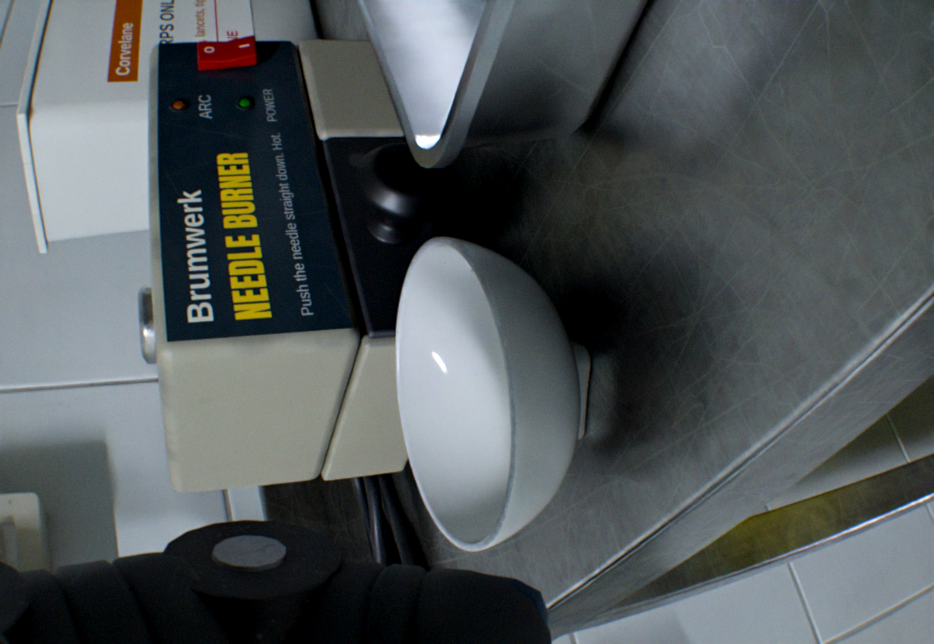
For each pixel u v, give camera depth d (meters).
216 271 0.261
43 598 0.064
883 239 0.123
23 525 0.389
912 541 0.608
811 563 0.567
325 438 0.318
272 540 0.084
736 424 0.164
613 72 0.197
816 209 0.138
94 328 0.517
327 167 0.306
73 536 0.429
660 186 0.184
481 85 0.174
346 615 0.074
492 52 0.167
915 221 0.116
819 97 0.134
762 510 0.585
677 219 0.179
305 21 0.499
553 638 0.338
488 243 0.278
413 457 0.253
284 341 0.254
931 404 0.721
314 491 0.474
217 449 0.300
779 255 0.149
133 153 0.435
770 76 0.145
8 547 0.378
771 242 0.151
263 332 0.252
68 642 0.061
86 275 0.539
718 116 0.162
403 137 0.330
